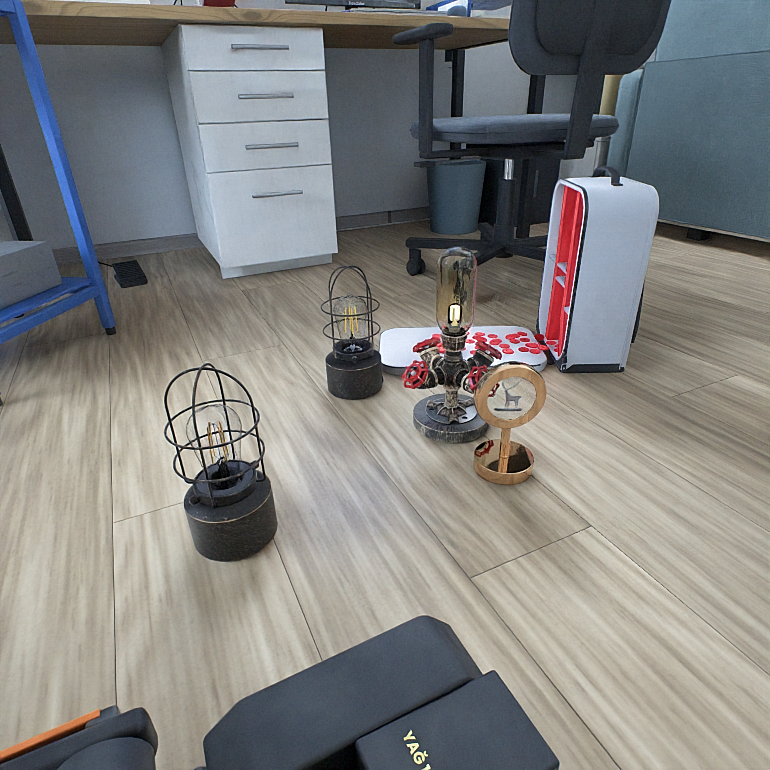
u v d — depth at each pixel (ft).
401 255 6.470
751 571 2.014
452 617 1.873
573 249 3.299
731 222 6.024
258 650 1.780
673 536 2.187
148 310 4.925
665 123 6.462
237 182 5.213
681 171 6.417
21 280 3.673
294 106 5.145
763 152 5.562
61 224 6.427
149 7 4.241
